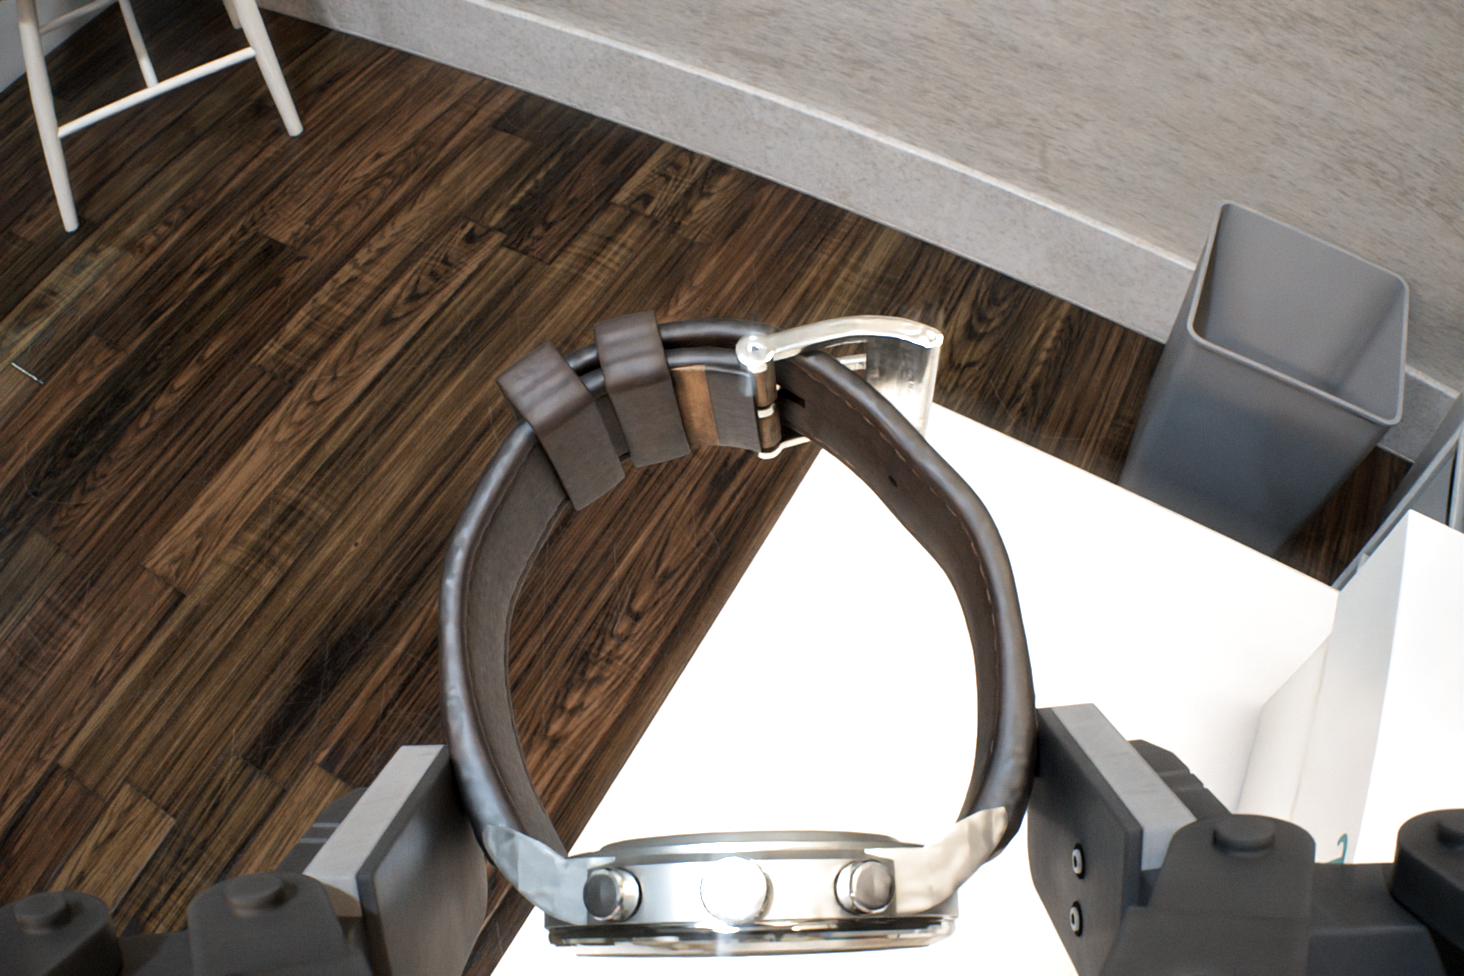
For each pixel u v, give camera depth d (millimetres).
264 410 1406
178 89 1780
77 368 1432
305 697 1196
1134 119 1337
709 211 1640
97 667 1194
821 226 1635
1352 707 315
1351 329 1281
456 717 125
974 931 378
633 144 1717
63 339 1459
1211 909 77
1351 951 79
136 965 85
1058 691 431
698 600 1290
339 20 1858
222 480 1344
